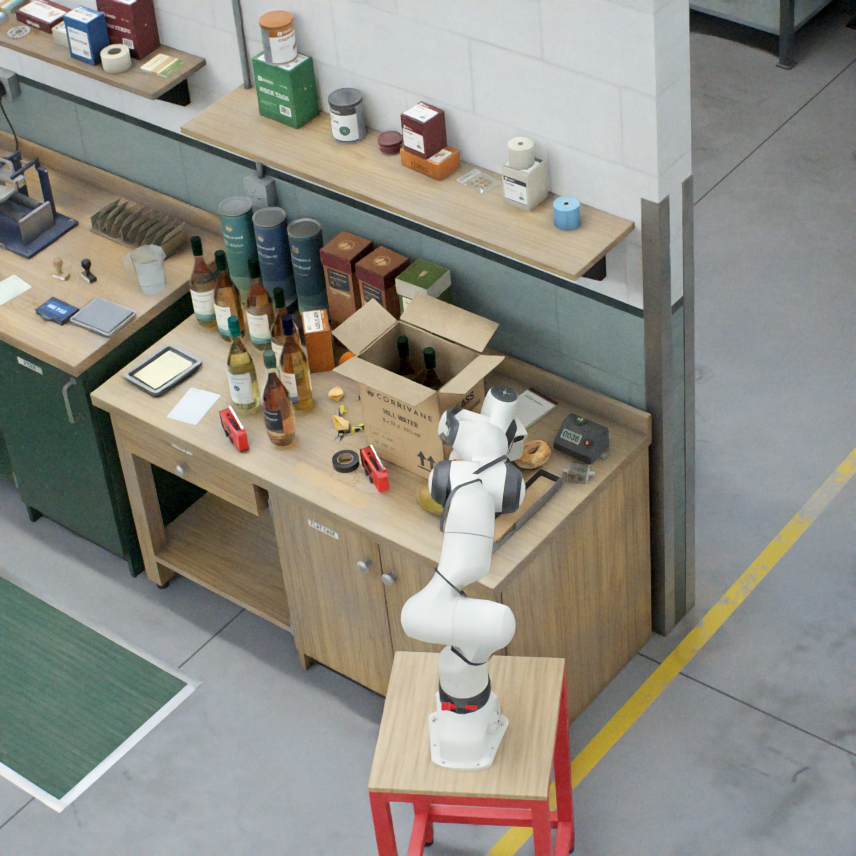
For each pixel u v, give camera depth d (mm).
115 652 6310
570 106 5232
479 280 5821
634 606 6019
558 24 5101
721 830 5631
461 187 5491
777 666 6066
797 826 5617
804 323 7250
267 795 5850
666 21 4954
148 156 6465
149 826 5792
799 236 7632
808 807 5663
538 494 5515
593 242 5264
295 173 5626
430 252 5884
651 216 5267
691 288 5531
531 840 5660
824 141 8088
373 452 5623
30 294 6251
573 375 5797
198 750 5995
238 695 6146
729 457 6762
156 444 5973
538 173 5353
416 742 5009
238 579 6282
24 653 6332
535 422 5756
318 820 5769
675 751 5857
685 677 6064
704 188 7905
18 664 6298
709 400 6981
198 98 6148
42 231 6461
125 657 6290
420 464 5595
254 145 5723
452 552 4812
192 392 5967
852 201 7774
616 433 5696
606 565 5780
